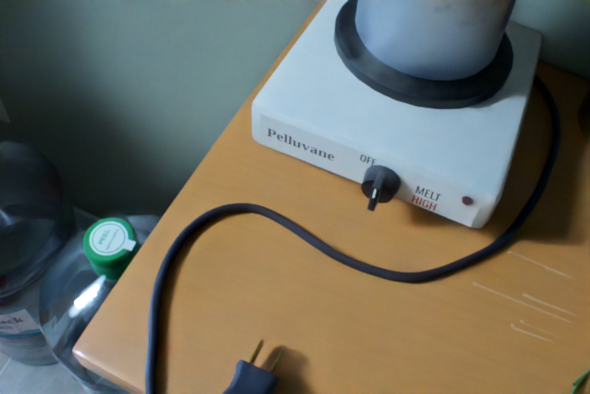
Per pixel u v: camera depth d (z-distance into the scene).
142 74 0.791
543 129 0.460
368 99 0.395
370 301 0.369
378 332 0.357
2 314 0.909
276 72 0.408
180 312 0.359
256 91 0.467
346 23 0.423
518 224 0.399
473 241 0.397
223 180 0.417
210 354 0.344
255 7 0.620
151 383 0.326
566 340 0.357
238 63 0.696
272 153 0.432
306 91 0.396
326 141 0.384
